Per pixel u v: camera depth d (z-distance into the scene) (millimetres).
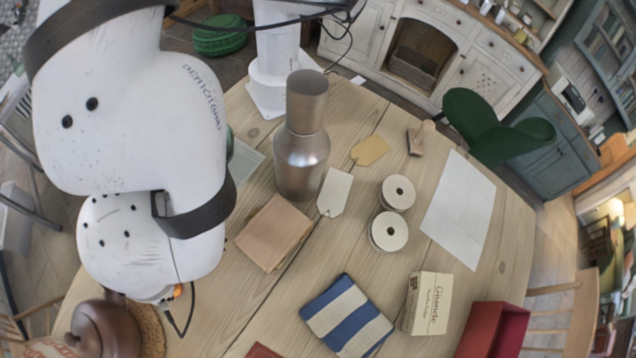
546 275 988
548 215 1245
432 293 280
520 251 350
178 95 85
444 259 344
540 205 1285
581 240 1124
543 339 720
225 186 128
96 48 51
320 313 285
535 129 716
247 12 1768
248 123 442
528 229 376
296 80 190
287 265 330
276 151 267
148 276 114
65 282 761
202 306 286
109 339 158
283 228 328
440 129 1503
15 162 1035
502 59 872
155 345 235
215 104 106
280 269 325
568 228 1191
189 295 291
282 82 397
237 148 414
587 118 617
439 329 253
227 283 308
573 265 1000
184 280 139
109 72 61
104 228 98
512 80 911
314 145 250
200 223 119
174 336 256
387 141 448
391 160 428
